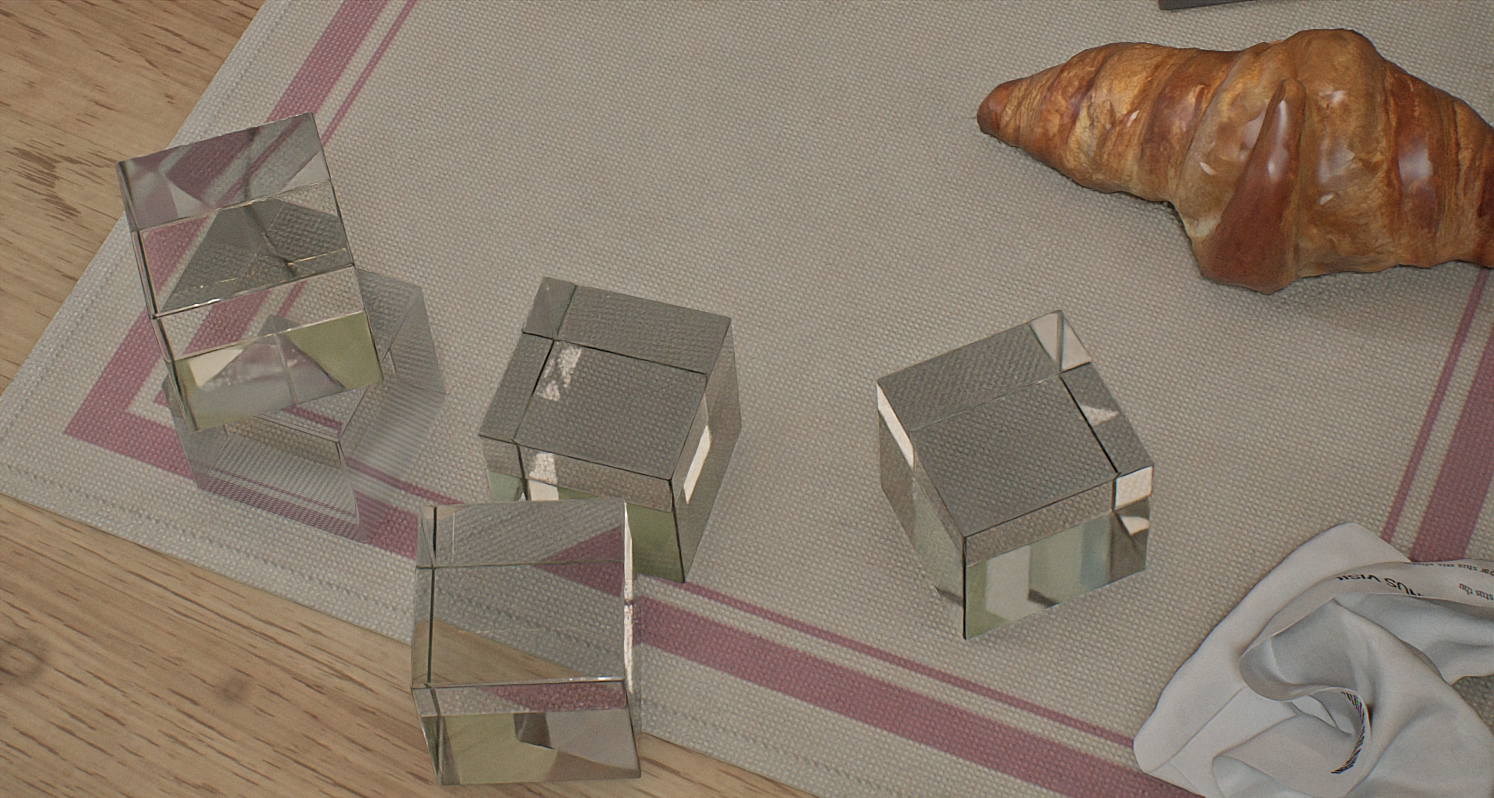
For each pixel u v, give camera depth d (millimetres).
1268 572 818
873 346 872
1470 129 848
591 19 953
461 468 861
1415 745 756
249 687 828
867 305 880
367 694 823
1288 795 755
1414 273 869
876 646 816
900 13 943
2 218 930
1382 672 754
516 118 933
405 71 948
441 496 856
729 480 851
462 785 805
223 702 826
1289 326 863
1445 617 798
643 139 923
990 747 796
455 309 893
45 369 895
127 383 889
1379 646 757
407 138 932
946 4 943
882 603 824
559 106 934
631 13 953
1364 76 846
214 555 852
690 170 915
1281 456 838
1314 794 742
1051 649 811
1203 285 874
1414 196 842
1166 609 814
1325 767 756
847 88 927
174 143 940
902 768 795
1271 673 793
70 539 861
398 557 846
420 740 814
